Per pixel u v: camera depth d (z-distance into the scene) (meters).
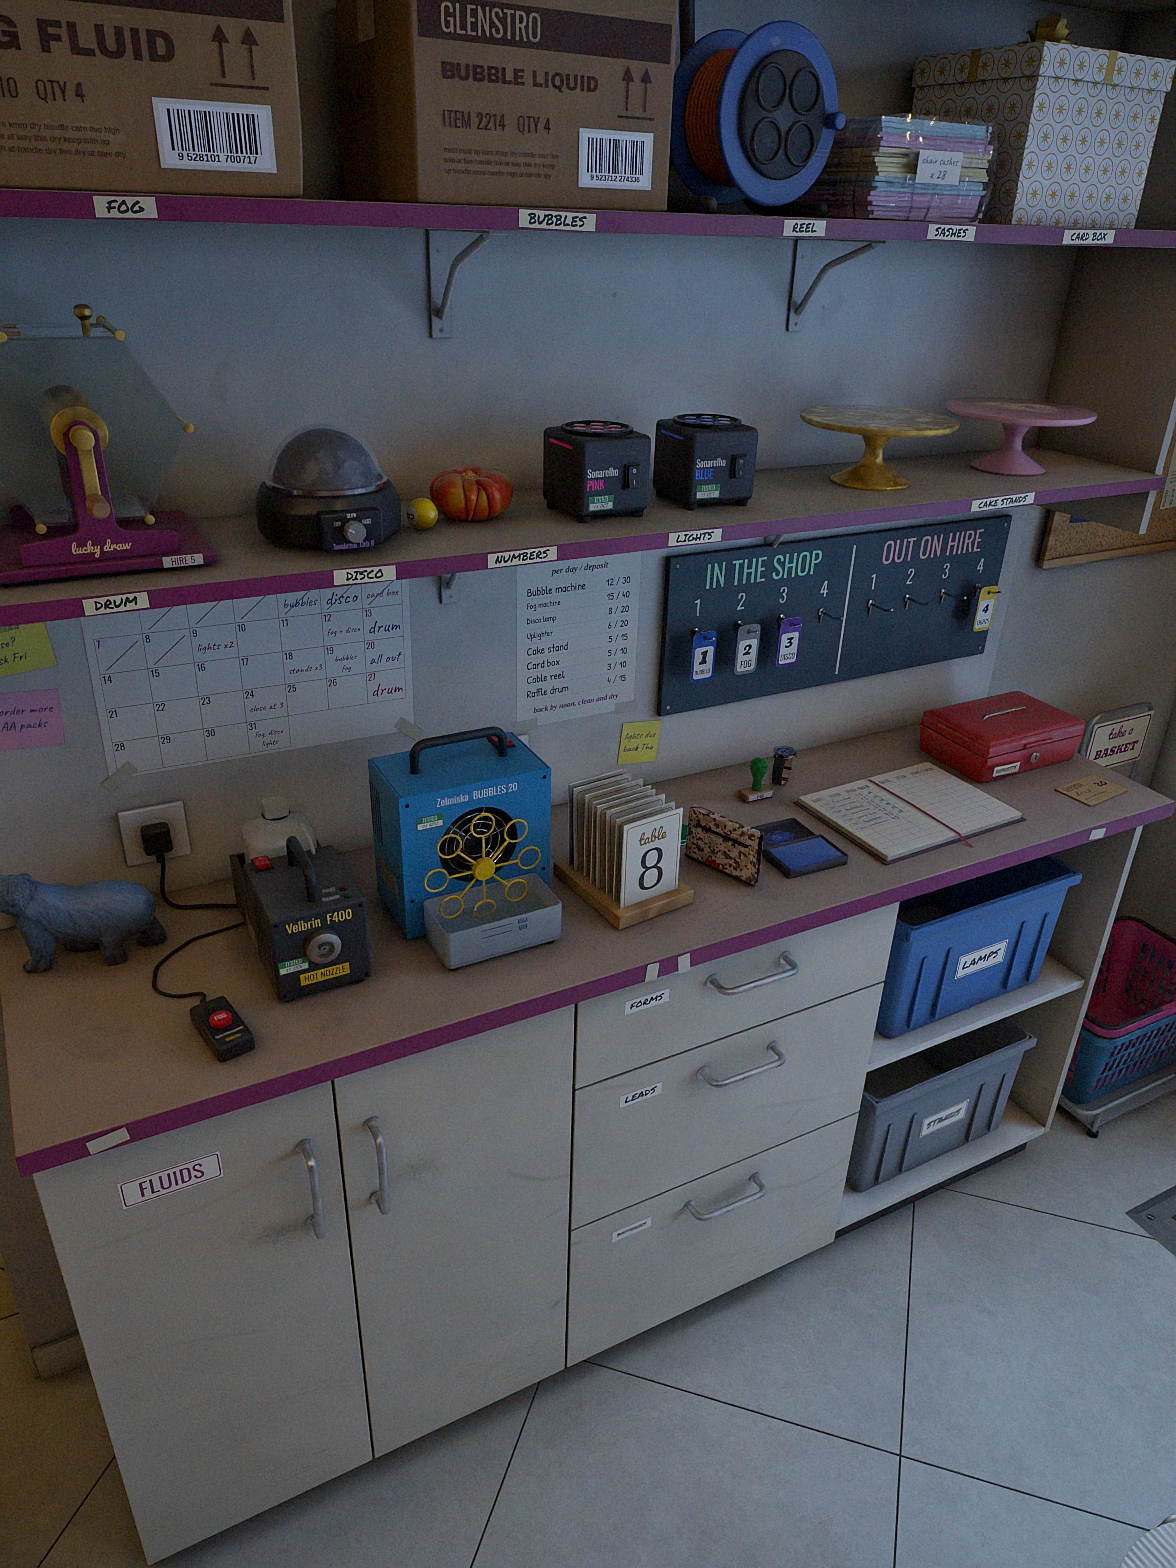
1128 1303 2.040
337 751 1.575
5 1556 1.603
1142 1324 2.001
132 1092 1.198
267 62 0.977
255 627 1.440
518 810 1.444
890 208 1.366
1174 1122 2.458
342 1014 1.324
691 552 1.718
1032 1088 2.292
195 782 1.494
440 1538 1.643
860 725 2.071
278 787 1.556
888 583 1.930
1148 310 1.734
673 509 1.461
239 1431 1.481
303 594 1.452
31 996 1.336
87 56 0.916
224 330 1.273
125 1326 1.306
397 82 1.059
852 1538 1.661
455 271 1.310
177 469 1.313
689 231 1.203
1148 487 1.753
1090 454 1.876
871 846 1.698
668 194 1.453
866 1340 1.956
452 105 1.059
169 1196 1.253
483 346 1.423
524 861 1.487
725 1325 1.973
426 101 1.046
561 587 1.633
